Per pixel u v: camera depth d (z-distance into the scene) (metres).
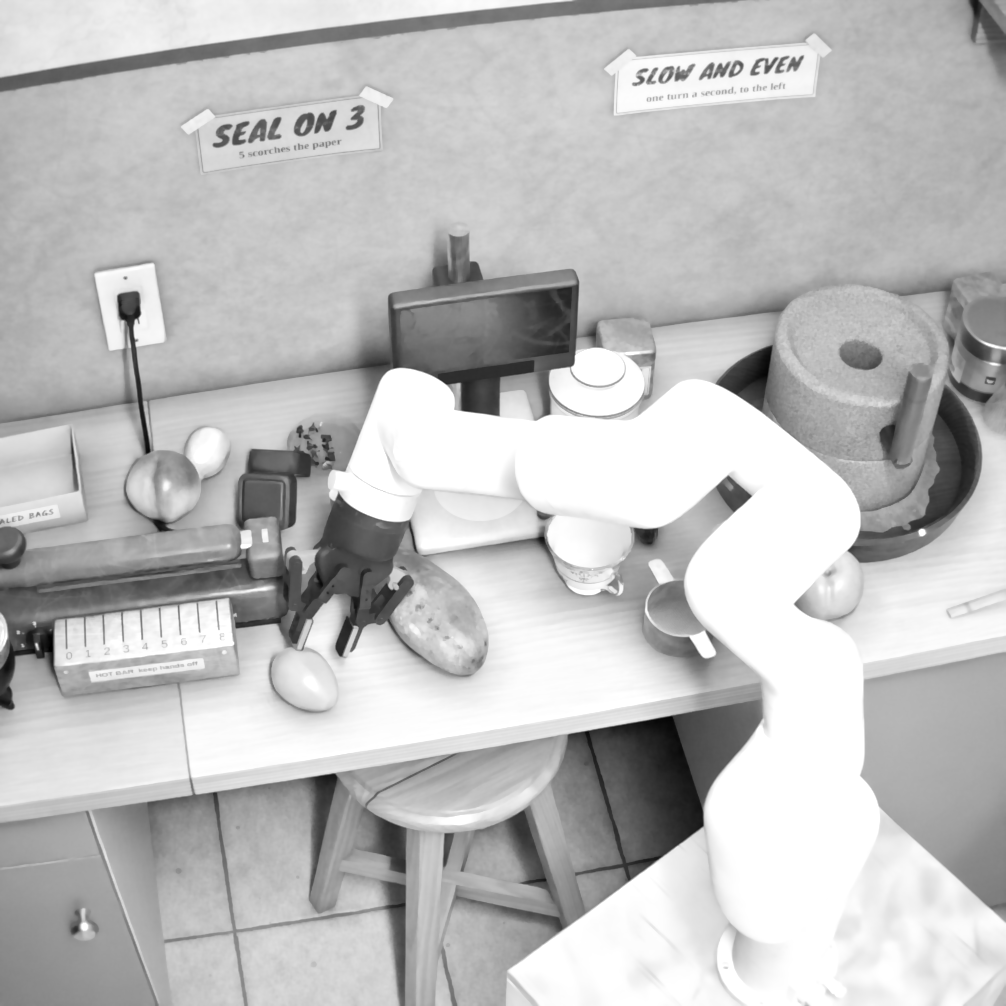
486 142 1.904
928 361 1.861
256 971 2.502
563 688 1.803
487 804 2.048
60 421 2.057
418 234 1.983
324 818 2.680
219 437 1.974
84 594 1.803
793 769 1.397
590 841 2.654
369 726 1.771
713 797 1.415
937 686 1.963
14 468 2.002
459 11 1.767
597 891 2.595
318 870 2.493
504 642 1.842
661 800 2.702
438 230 1.985
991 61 1.947
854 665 1.367
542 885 2.603
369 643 1.841
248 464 2.010
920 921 1.764
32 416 2.065
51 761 1.738
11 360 1.992
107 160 1.813
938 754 2.084
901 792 2.136
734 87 1.909
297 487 1.986
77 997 2.113
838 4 1.848
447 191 1.945
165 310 1.988
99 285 1.927
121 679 1.777
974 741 2.081
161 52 1.726
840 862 1.484
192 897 2.583
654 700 1.794
